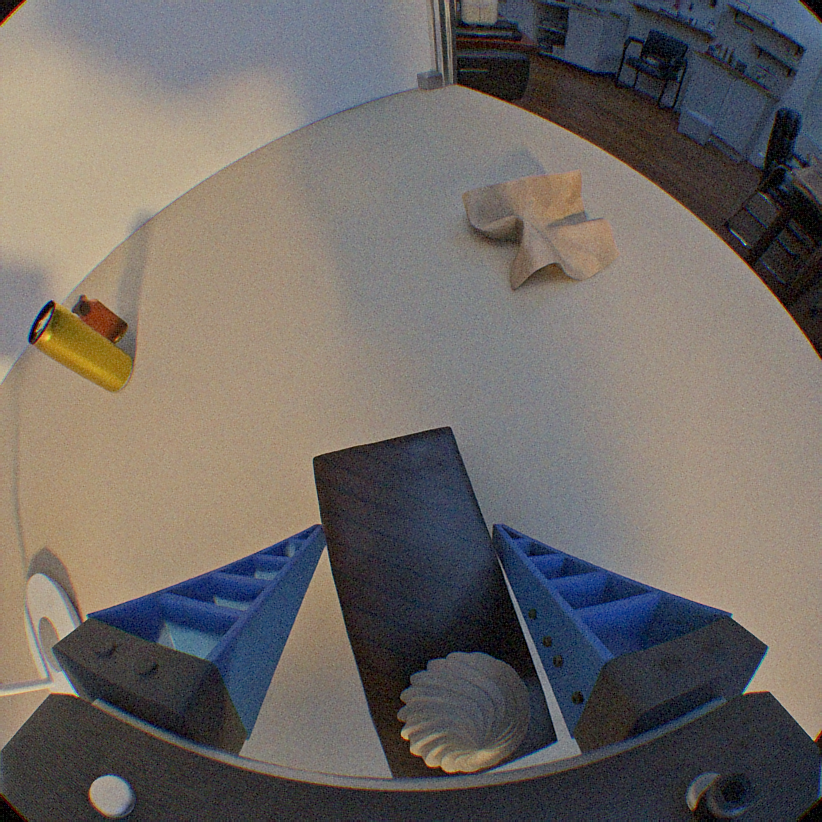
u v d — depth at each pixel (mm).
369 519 105
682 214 334
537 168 374
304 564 91
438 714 61
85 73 162
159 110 302
